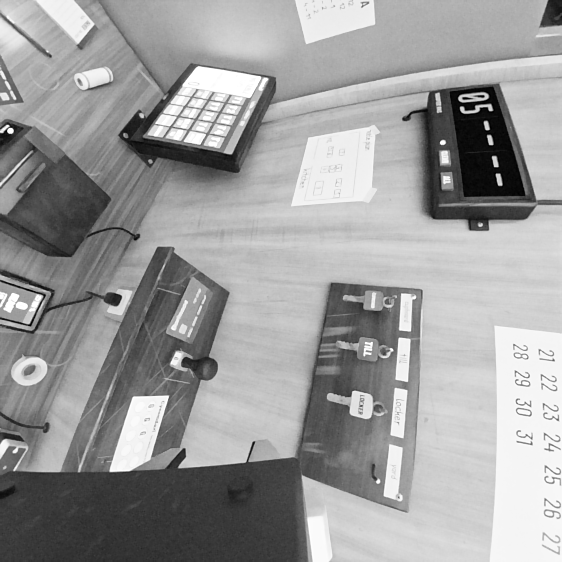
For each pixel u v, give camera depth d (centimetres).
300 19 45.2
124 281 54.9
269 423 30.8
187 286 32.9
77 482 5.5
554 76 38.3
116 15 49.1
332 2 41.5
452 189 32.3
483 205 30.1
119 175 57.1
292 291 38.2
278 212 46.9
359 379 28.4
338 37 46.8
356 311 32.1
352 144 48.2
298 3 42.8
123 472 5.9
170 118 46.3
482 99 37.6
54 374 47.0
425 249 33.7
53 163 35.0
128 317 26.1
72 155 47.1
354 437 26.0
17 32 34.7
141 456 27.3
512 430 22.2
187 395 34.2
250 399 33.0
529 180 29.1
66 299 48.7
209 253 48.6
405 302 30.4
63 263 47.7
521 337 25.3
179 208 59.8
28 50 36.9
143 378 27.4
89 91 48.1
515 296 27.2
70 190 38.2
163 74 61.5
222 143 44.6
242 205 51.6
